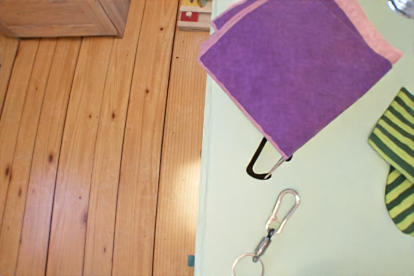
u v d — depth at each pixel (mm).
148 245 899
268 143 238
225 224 225
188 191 935
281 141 223
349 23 240
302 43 233
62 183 947
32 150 976
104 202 931
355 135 238
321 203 227
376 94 246
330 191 228
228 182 232
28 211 927
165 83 1019
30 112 1008
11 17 887
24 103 1017
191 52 1044
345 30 236
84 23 929
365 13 266
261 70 234
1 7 832
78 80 1031
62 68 1045
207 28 1029
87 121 995
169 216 919
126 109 1001
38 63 1054
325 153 236
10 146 981
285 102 226
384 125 233
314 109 218
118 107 1004
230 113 245
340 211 225
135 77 1027
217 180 233
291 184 231
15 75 1045
